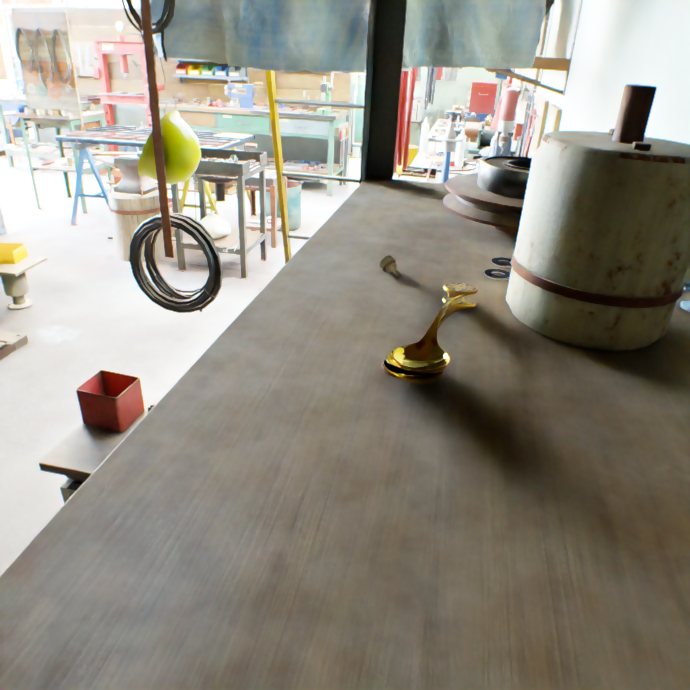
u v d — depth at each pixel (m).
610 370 0.300
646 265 0.291
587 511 0.205
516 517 0.201
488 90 6.372
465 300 0.365
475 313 0.358
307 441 0.235
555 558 0.185
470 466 0.225
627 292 0.299
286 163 6.692
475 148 4.095
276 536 0.189
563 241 0.303
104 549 0.180
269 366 0.288
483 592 0.172
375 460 0.226
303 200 6.209
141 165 1.745
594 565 0.183
